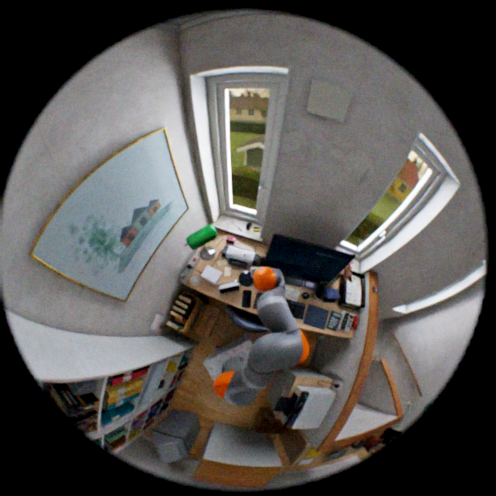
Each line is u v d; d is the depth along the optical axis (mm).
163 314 1057
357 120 296
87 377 131
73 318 269
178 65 223
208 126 680
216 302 1758
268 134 671
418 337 839
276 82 365
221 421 867
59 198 173
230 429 747
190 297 1341
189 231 1119
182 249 1104
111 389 233
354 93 196
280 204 915
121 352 431
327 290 1070
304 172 654
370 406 545
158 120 406
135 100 234
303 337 427
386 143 292
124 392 289
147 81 198
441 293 616
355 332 906
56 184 142
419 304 1071
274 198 892
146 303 811
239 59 214
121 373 310
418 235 488
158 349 750
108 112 178
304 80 247
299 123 442
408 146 215
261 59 201
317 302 1070
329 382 758
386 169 388
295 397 692
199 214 1177
